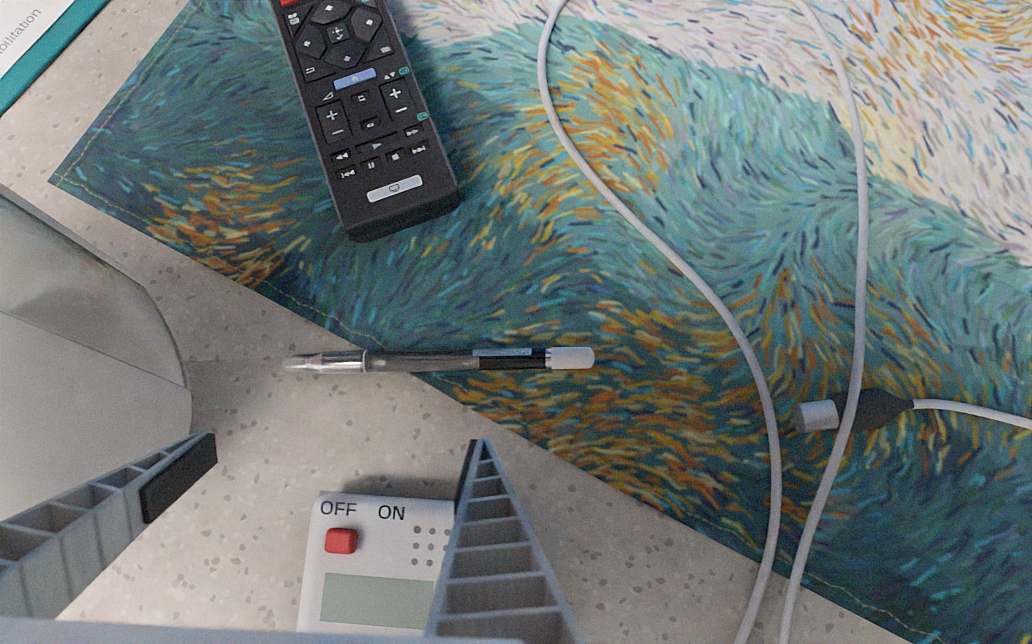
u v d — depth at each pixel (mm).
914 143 278
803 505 241
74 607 243
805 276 265
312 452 255
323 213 280
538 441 252
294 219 279
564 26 301
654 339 260
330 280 272
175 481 157
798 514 240
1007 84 284
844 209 271
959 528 236
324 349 266
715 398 253
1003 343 254
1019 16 293
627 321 262
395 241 275
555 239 273
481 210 278
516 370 259
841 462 244
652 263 268
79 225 285
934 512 238
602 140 284
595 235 273
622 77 292
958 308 259
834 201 272
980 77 286
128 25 312
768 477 245
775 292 263
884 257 265
